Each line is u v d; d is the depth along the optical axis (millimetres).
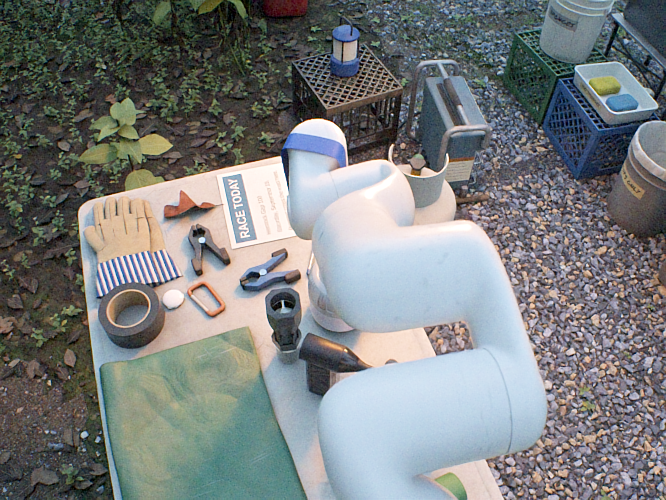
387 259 463
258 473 958
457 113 2158
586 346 2044
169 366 1040
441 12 3193
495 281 469
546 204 2423
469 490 982
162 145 1905
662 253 2331
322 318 1093
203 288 1159
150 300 1076
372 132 2424
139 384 1004
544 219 2367
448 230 487
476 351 461
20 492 1557
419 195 1852
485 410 424
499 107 2732
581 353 2023
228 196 1298
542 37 2550
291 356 1063
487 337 471
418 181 1801
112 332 1029
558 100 2557
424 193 1849
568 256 2269
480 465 1009
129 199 1265
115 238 1175
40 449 1643
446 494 467
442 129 2159
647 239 2368
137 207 1227
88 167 2193
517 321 457
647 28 2638
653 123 2226
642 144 2303
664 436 1875
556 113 2541
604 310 2139
